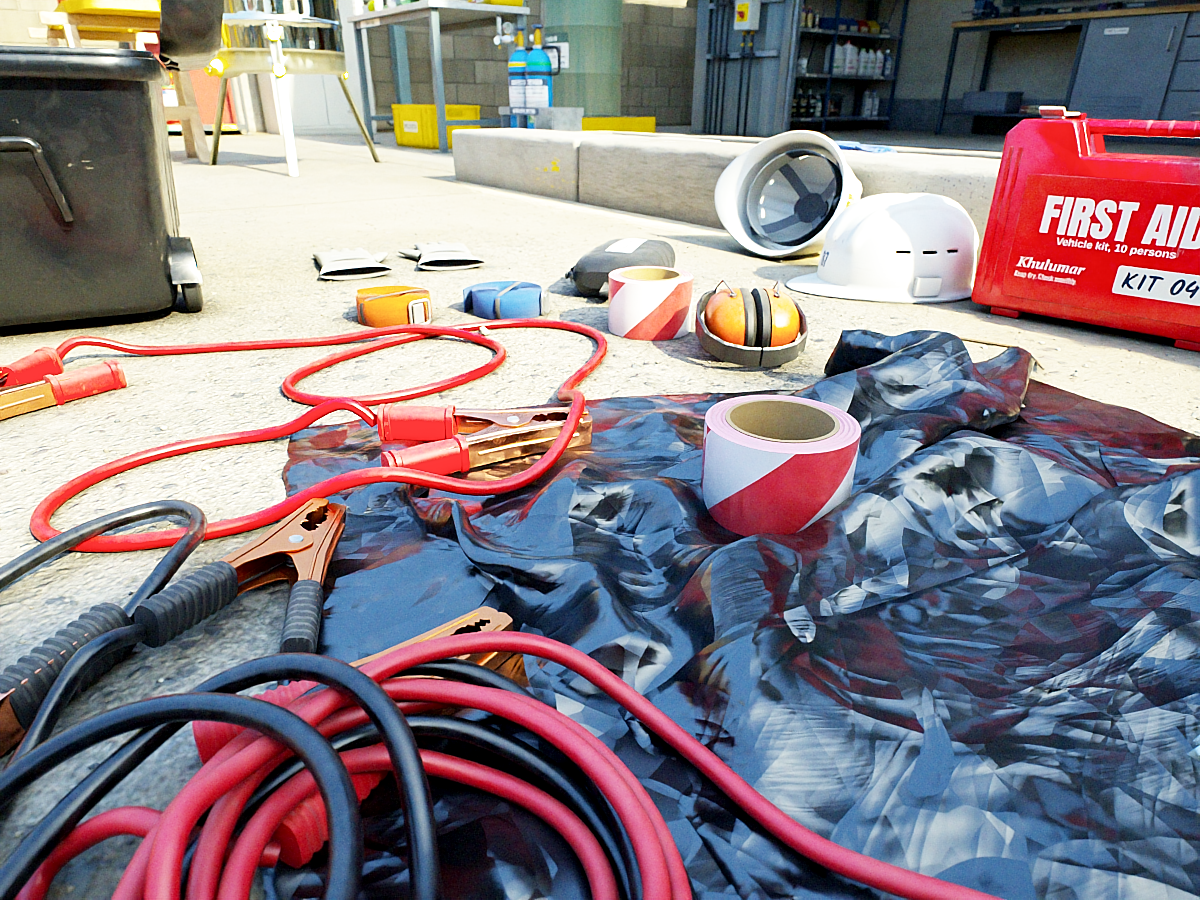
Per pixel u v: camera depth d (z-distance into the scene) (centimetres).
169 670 41.5
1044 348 96.6
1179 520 52.6
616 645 41.0
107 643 38.0
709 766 34.6
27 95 86.3
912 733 36.8
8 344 95.2
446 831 32.1
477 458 63.7
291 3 286.8
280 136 583.3
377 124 680.0
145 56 90.8
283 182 274.9
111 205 94.6
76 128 89.6
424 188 258.0
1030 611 46.5
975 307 115.5
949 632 44.5
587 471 58.3
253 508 57.8
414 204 221.3
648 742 36.9
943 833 32.3
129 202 95.4
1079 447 67.6
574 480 54.9
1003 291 109.1
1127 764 36.0
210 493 60.0
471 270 137.7
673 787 34.6
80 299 97.8
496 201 229.0
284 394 79.9
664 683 39.1
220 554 52.0
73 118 89.0
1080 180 98.5
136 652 42.8
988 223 108.0
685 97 870.3
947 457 57.1
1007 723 38.1
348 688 31.5
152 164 96.3
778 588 42.3
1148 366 90.3
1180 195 91.7
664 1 810.5
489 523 55.5
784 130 615.2
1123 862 30.6
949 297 118.5
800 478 51.4
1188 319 94.7
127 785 34.6
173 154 400.2
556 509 53.7
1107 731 37.8
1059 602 47.3
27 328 101.8
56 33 402.4
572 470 57.2
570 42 534.4
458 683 34.5
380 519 56.2
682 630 42.8
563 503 53.7
